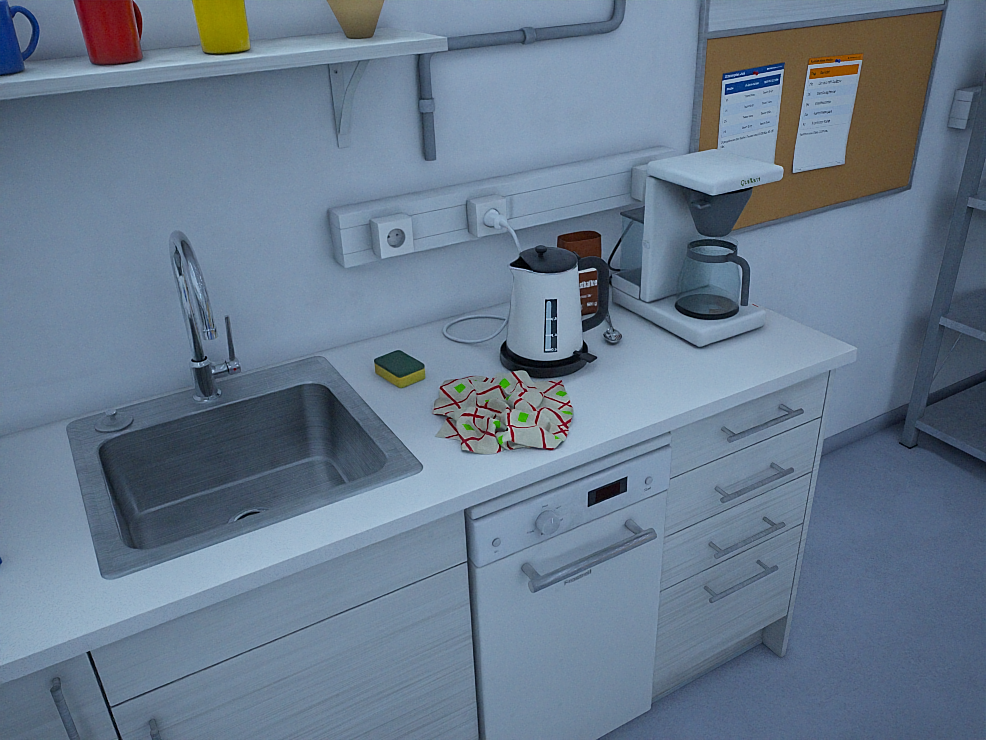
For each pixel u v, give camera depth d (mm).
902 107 2422
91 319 1531
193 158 1510
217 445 1619
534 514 1449
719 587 1882
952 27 2416
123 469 1538
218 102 1494
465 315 1930
